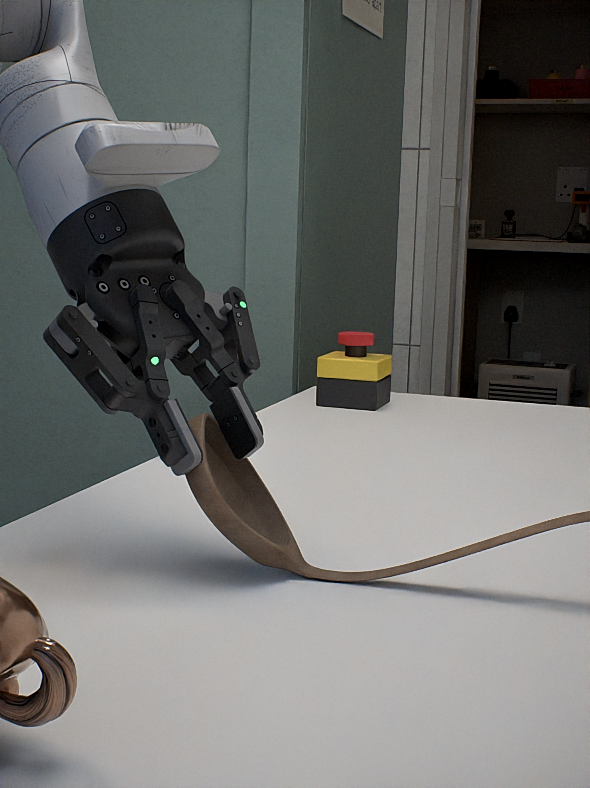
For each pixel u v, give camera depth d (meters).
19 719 0.404
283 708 0.459
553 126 3.900
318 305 1.504
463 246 1.901
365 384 1.189
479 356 4.097
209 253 1.454
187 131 0.624
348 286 1.633
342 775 0.405
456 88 1.821
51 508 0.758
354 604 0.587
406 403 1.249
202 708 0.457
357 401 1.195
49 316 1.546
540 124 3.913
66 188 0.624
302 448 0.984
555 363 3.771
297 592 0.603
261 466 0.907
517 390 3.678
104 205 0.619
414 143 1.860
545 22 3.861
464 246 1.901
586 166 3.882
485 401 1.281
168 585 0.607
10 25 0.674
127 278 0.629
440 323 1.883
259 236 1.420
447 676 0.497
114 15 1.452
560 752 0.428
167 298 0.639
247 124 1.413
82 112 0.642
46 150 0.633
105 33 1.460
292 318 1.420
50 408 1.566
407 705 0.466
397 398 1.282
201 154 0.636
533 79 3.632
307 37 1.380
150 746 0.422
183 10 1.420
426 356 1.899
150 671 0.492
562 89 3.614
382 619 0.566
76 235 0.619
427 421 1.139
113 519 0.735
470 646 0.533
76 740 0.425
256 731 0.438
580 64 3.842
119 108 1.468
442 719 0.454
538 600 0.602
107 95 1.471
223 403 0.639
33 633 0.403
